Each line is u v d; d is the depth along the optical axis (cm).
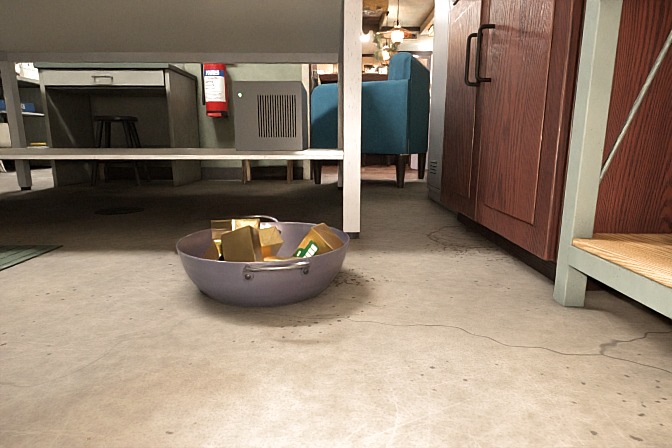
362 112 242.0
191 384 46.5
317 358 52.1
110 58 217.2
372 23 693.4
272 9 146.5
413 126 247.2
